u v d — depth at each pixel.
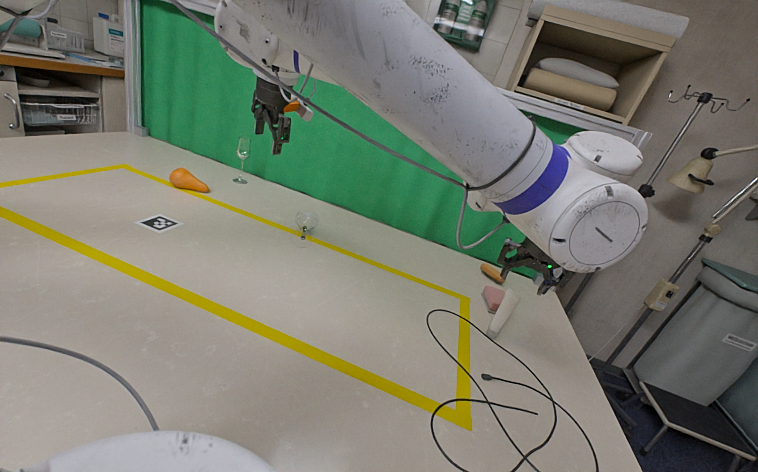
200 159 1.392
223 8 0.471
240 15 0.475
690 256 1.466
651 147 1.636
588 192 0.309
